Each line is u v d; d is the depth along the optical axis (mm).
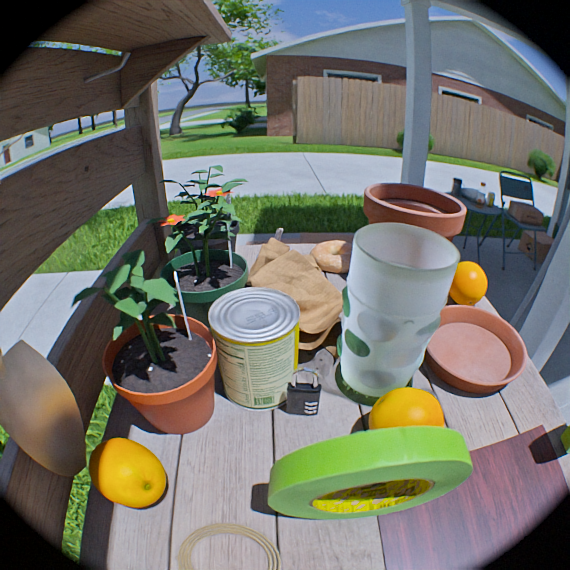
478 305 447
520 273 2254
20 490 129
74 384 257
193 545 176
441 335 383
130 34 215
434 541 168
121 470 179
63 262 2400
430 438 142
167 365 254
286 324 270
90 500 196
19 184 176
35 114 173
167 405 233
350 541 184
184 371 251
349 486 147
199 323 288
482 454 236
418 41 1534
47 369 175
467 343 367
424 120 1907
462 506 192
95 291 177
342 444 148
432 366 336
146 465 193
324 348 383
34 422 157
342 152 6286
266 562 168
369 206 438
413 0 1297
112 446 196
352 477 138
